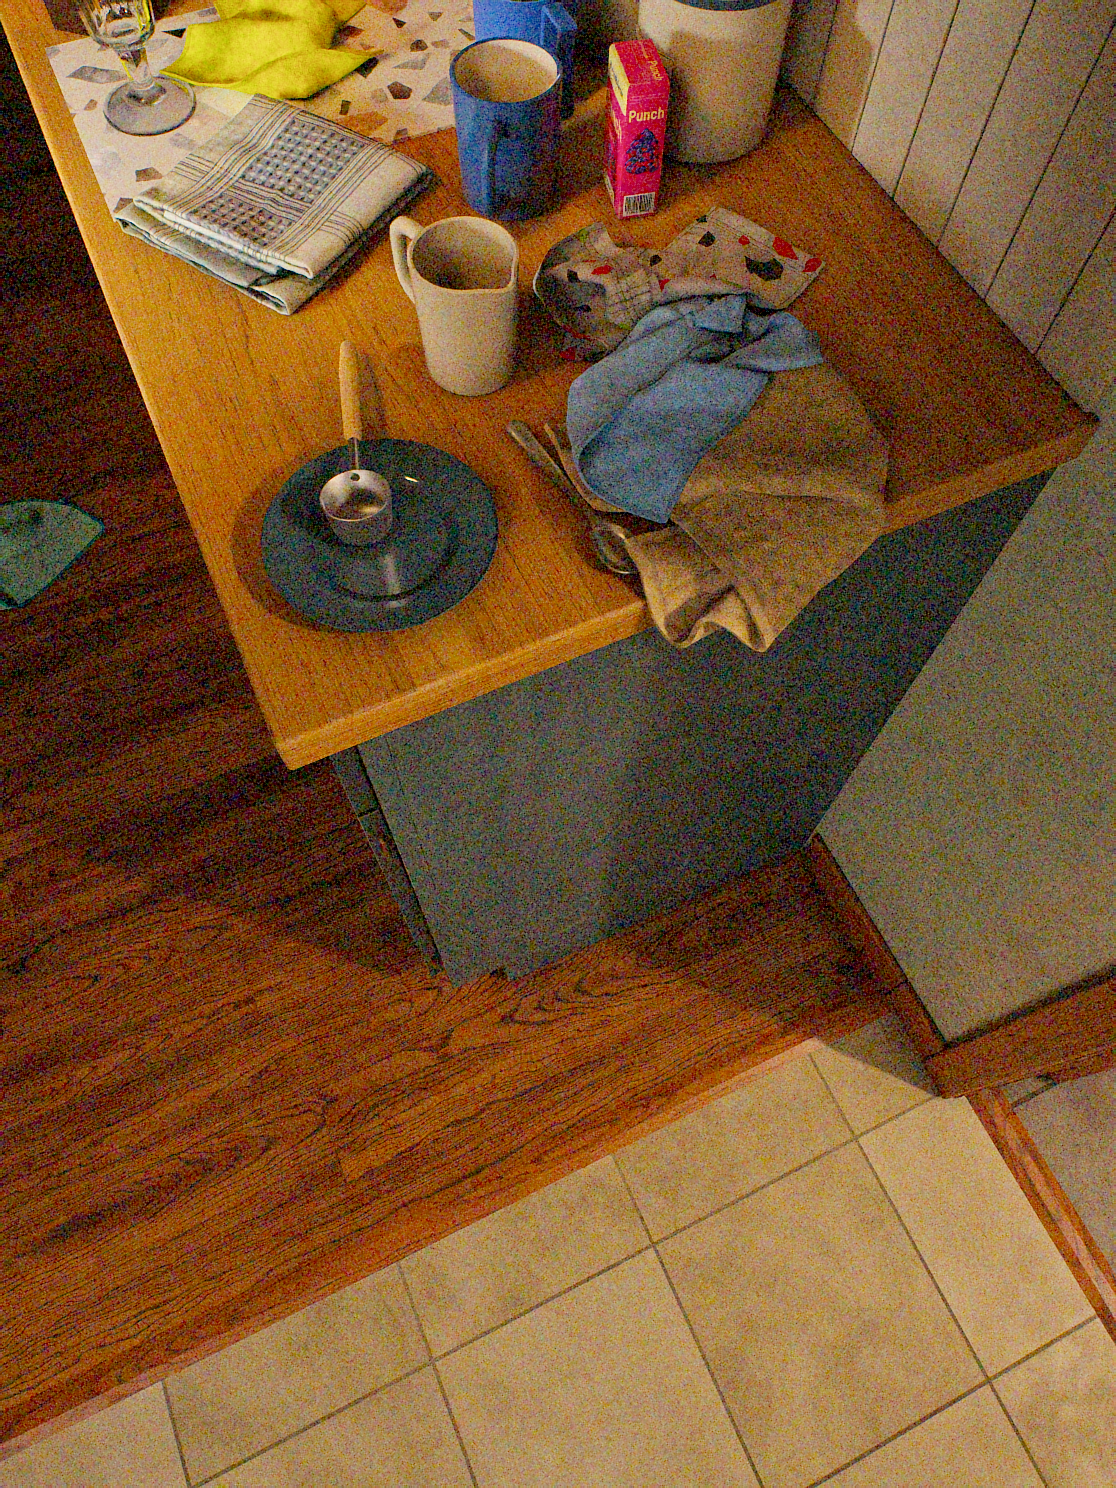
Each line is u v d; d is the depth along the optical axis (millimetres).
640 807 1030
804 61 847
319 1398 1228
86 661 1672
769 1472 1200
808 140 847
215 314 753
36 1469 1195
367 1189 1329
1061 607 827
